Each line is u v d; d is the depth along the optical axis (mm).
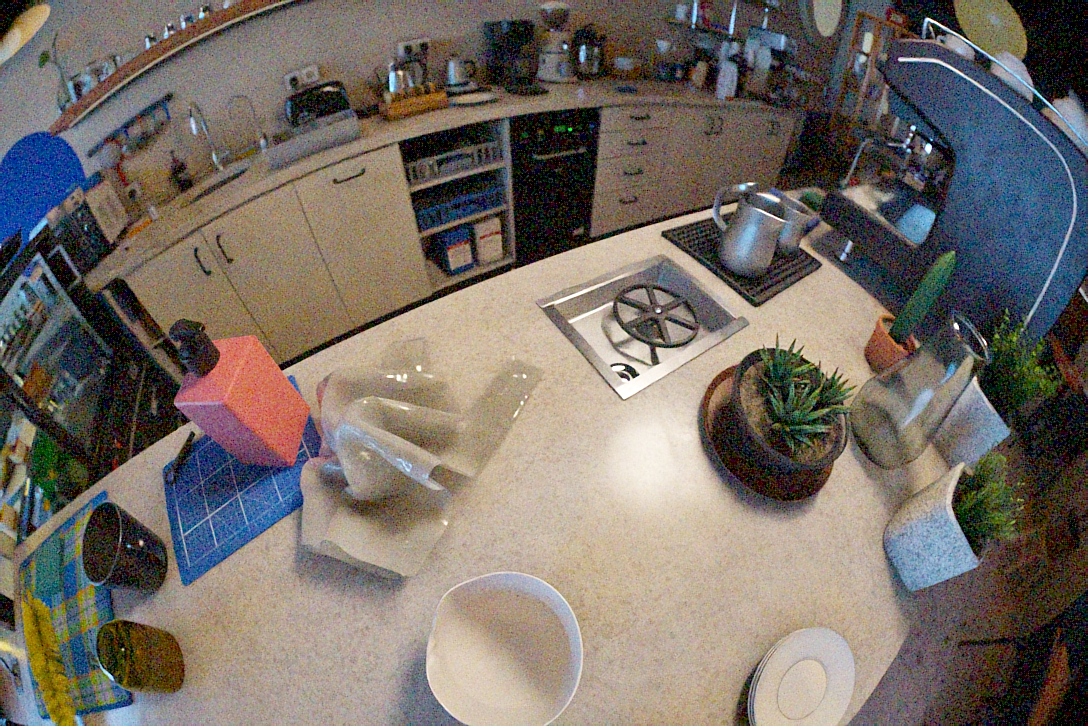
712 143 1862
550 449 358
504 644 249
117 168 826
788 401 289
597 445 359
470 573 288
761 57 1733
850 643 210
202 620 235
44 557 196
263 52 956
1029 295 183
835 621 228
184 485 322
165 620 224
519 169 1458
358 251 1353
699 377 405
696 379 403
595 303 526
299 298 1339
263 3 682
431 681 176
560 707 165
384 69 1342
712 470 336
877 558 255
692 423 369
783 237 524
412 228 1414
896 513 273
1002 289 235
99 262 851
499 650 246
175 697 173
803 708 176
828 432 299
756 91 1985
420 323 466
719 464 339
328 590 273
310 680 221
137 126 784
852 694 177
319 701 210
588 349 429
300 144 964
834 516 292
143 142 840
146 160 929
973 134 175
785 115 1938
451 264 1715
